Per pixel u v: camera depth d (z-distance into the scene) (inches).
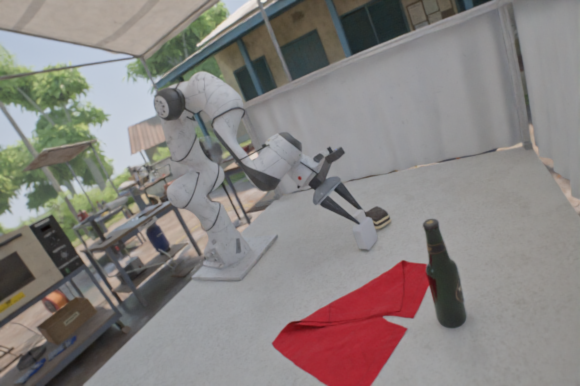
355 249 37.64
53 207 349.06
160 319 39.72
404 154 54.65
